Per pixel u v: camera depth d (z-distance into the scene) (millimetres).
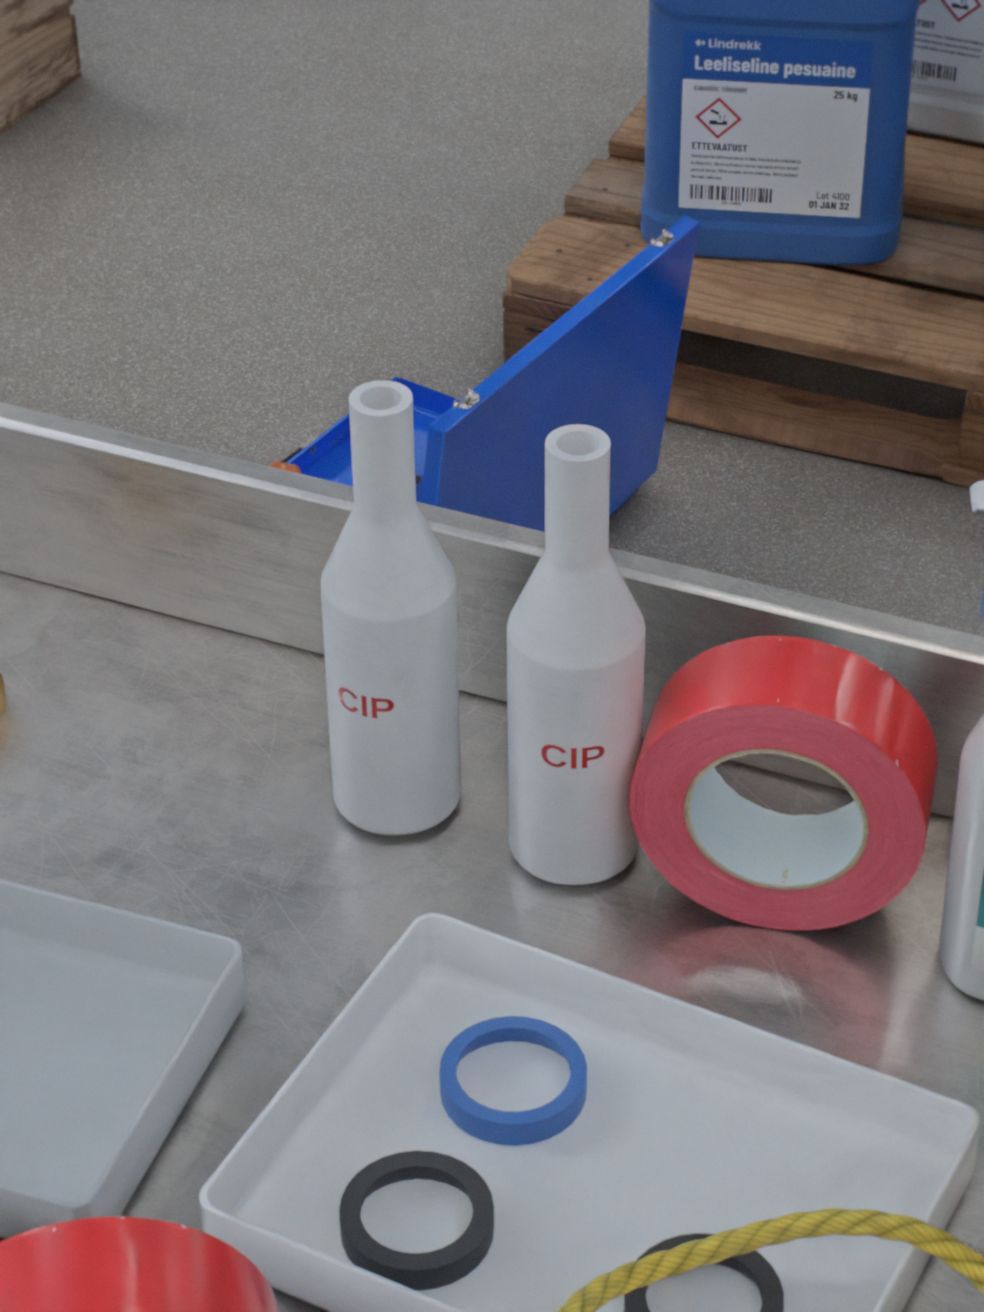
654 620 1356
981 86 3357
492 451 2691
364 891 1325
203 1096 1228
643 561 1352
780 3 3003
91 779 1388
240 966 1248
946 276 3184
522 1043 1245
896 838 1253
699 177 3144
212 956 1261
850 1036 1251
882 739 1228
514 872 1334
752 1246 1119
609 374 2847
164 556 1459
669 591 1342
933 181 3337
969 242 3230
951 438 3146
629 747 1285
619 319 2805
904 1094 1184
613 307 2779
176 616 1485
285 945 1298
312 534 1410
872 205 3144
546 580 1238
